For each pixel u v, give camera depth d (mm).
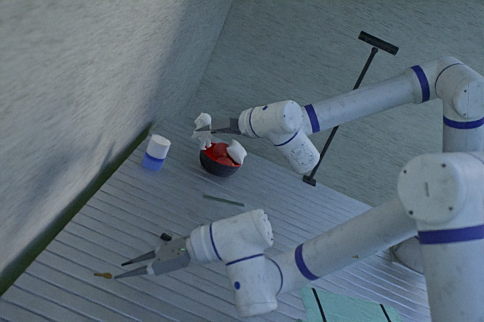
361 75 2620
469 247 1155
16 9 1015
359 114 2084
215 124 2026
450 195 1140
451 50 3757
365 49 3825
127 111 2203
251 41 3906
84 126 1730
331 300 2003
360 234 1467
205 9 2932
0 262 1526
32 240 1722
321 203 2659
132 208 2017
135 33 1835
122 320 1540
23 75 1159
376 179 4090
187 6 2454
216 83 4027
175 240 1674
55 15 1184
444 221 1156
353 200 2834
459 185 1132
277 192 2579
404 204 1201
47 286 1542
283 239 2239
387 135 3983
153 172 2296
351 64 3866
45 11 1131
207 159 2431
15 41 1063
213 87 4038
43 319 1441
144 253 1834
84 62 1481
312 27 3825
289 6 3803
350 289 2116
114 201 2012
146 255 1675
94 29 1447
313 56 3883
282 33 3863
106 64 1674
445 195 1147
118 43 1700
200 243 1569
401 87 2074
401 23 3745
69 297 1538
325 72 3905
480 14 3668
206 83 4036
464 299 1148
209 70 4005
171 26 2314
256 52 3924
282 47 3891
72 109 1550
